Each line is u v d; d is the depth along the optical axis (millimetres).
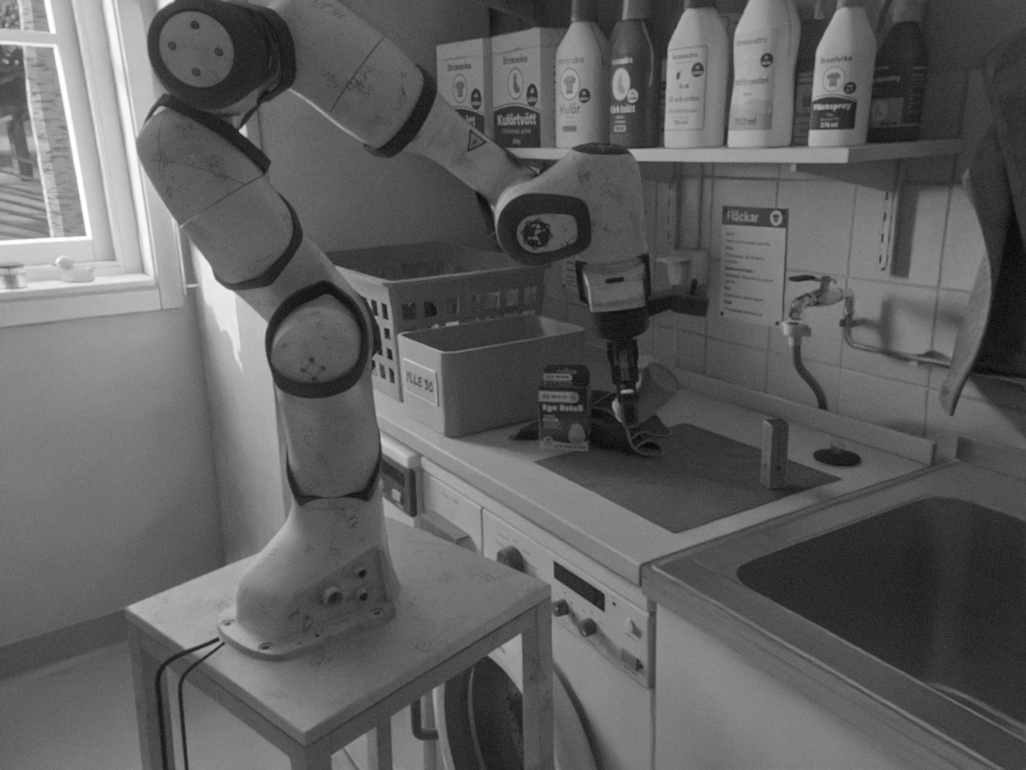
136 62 2336
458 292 1703
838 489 1276
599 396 1630
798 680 889
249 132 1930
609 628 1175
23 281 2324
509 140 1865
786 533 1143
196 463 2633
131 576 2602
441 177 2193
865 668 869
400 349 1601
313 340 959
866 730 832
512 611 1125
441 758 1709
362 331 1019
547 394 1426
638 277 1054
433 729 1595
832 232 1509
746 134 1339
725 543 1117
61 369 2395
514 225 1040
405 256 2140
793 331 1395
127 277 2474
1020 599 1201
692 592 1002
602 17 1902
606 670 1205
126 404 2497
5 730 2289
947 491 1267
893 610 1248
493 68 1879
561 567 1247
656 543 1119
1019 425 1312
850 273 1493
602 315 1103
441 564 1238
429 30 2103
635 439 1485
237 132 1001
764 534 1141
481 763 1591
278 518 2194
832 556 1160
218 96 923
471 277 1695
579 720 1267
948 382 1314
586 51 1623
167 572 2655
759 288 1651
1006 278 1286
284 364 963
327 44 964
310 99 1004
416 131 1015
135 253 2534
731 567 1058
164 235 2448
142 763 1212
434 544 1297
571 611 1245
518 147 1839
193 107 978
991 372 1294
